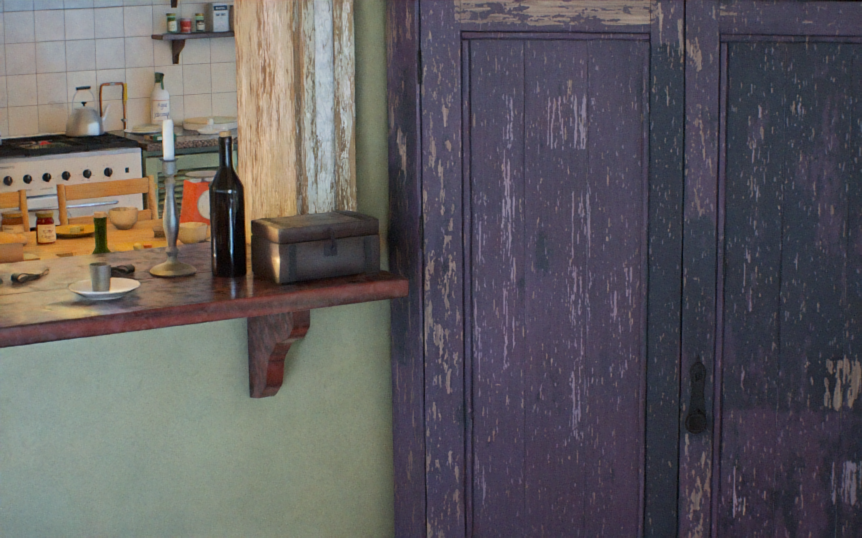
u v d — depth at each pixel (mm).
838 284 3556
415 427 3857
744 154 3558
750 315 3615
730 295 3618
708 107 3546
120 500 3669
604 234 3665
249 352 3754
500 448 3812
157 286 3540
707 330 3631
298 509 3886
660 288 3641
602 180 3645
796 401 3623
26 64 8268
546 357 3748
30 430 3546
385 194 3871
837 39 3457
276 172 3836
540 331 3741
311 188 3746
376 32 3797
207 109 8768
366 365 3915
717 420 3664
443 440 3829
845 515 3638
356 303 3878
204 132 8319
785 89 3513
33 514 3576
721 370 3644
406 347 3855
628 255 3660
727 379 3652
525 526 3831
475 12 3638
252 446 3805
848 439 3607
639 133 3607
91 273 3431
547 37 3611
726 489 3696
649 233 3627
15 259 3969
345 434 3916
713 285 3610
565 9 3587
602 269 3680
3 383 3502
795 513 3666
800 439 3635
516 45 3641
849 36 3451
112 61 8480
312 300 3495
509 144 3684
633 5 3549
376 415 3948
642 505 3741
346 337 3878
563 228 3687
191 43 8669
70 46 8362
